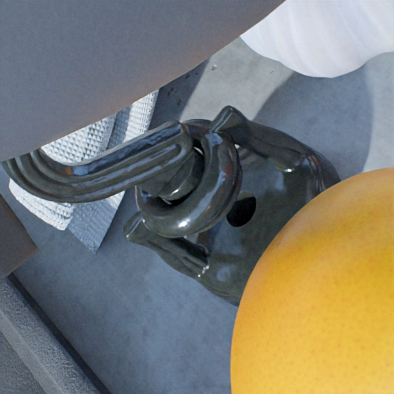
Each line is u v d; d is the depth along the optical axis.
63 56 0.054
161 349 0.271
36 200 0.285
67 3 0.051
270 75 0.282
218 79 0.296
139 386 0.271
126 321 0.284
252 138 0.236
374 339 0.151
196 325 0.265
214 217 0.231
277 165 0.245
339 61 0.192
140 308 0.282
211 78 0.298
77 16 0.052
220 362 0.255
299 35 0.186
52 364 0.263
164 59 0.060
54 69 0.055
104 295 0.294
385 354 0.150
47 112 0.058
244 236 0.248
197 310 0.267
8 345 0.308
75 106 0.059
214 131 0.233
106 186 0.229
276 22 0.187
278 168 0.249
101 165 0.227
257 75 0.285
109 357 0.283
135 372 0.274
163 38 0.057
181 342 0.267
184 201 0.230
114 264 0.296
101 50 0.055
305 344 0.157
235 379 0.175
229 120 0.232
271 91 0.279
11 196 0.345
